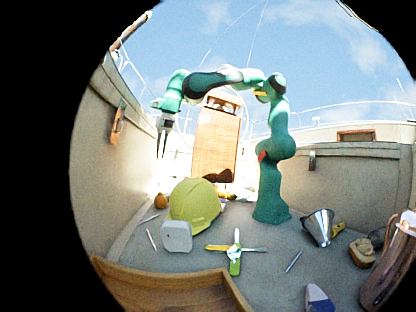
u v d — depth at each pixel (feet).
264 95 1.622
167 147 3.704
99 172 0.239
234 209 1.898
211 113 2.406
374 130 1.594
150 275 0.226
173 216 0.958
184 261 0.573
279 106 1.543
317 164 1.844
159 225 0.883
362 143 1.063
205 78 0.853
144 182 1.258
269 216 1.493
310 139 3.636
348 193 1.284
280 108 1.538
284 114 1.545
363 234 0.871
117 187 0.509
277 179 1.543
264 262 0.736
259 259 0.771
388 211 0.612
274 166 1.726
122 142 0.559
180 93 0.981
